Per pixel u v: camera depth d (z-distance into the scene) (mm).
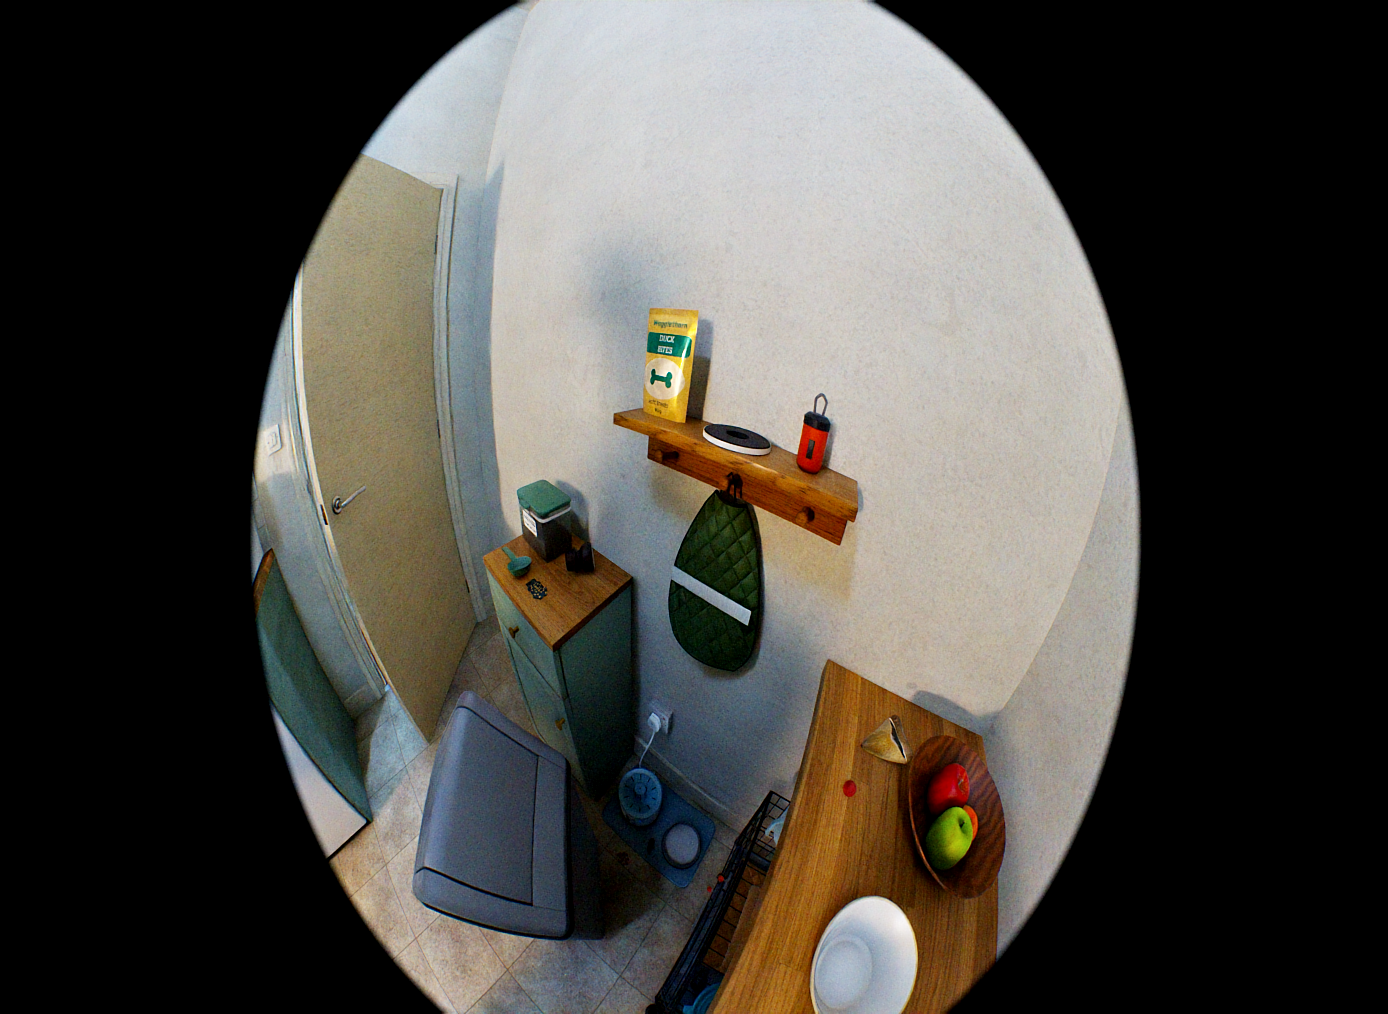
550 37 346
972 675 399
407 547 870
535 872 333
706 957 584
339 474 451
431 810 259
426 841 218
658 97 371
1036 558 280
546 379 826
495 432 1140
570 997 396
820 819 327
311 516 478
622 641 868
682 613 698
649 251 527
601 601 717
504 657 1419
